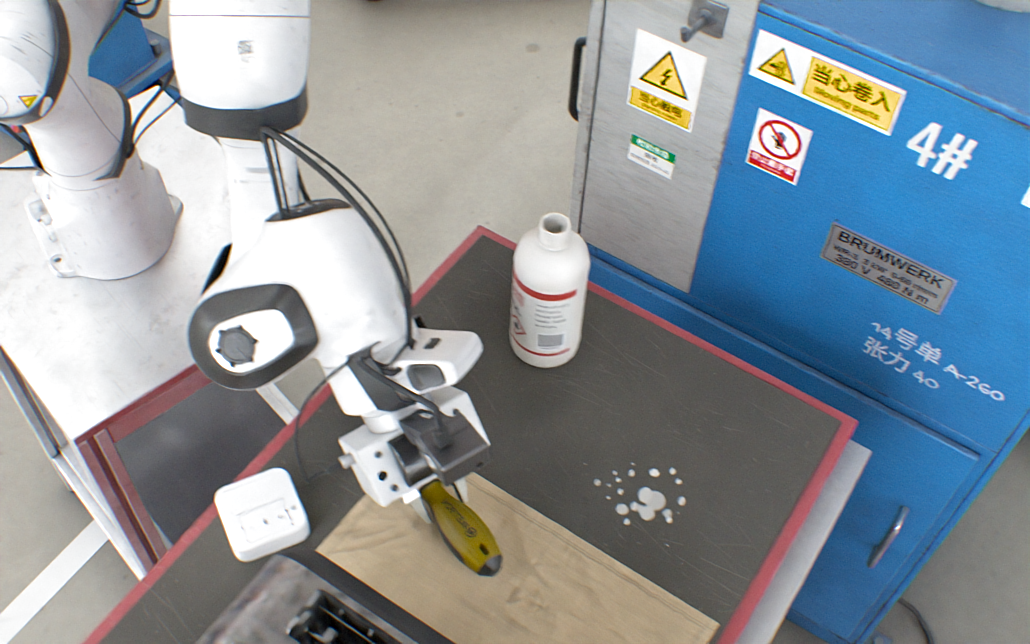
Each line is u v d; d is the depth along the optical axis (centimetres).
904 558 151.1
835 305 127.9
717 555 96.8
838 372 135.3
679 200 131.2
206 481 167.9
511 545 96.6
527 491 100.2
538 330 103.9
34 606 179.1
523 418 105.2
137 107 151.5
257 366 87.0
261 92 82.6
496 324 112.2
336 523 97.3
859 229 118.0
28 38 101.5
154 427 173.6
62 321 127.3
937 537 145.7
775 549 97.7
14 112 103.0
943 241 112.4
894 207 113.2
